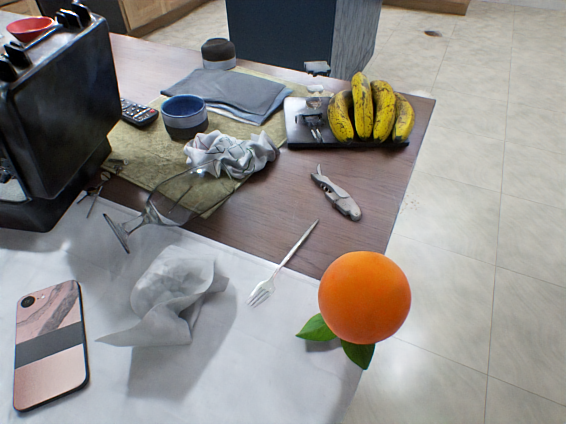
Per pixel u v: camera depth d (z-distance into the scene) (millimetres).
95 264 493
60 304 442
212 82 808
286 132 696
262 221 547
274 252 507
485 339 1197
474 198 1655
